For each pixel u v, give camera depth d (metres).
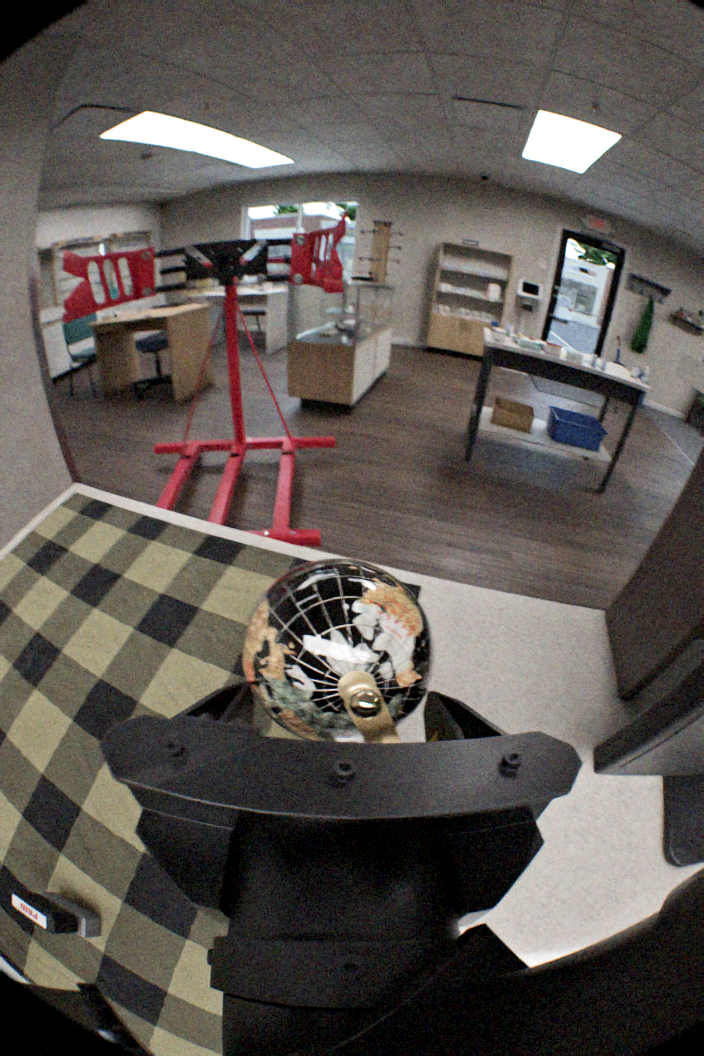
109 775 0.212
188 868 0.053
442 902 0.052
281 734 0.287
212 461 2.002
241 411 1.832
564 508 1.978
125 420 2.389
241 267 1.294
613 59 0.417
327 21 0.486
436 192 3.459
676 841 0.179
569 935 0.134
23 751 0.189
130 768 0.053
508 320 4.304
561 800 0.247
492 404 3.204
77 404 2.661
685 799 0.214
